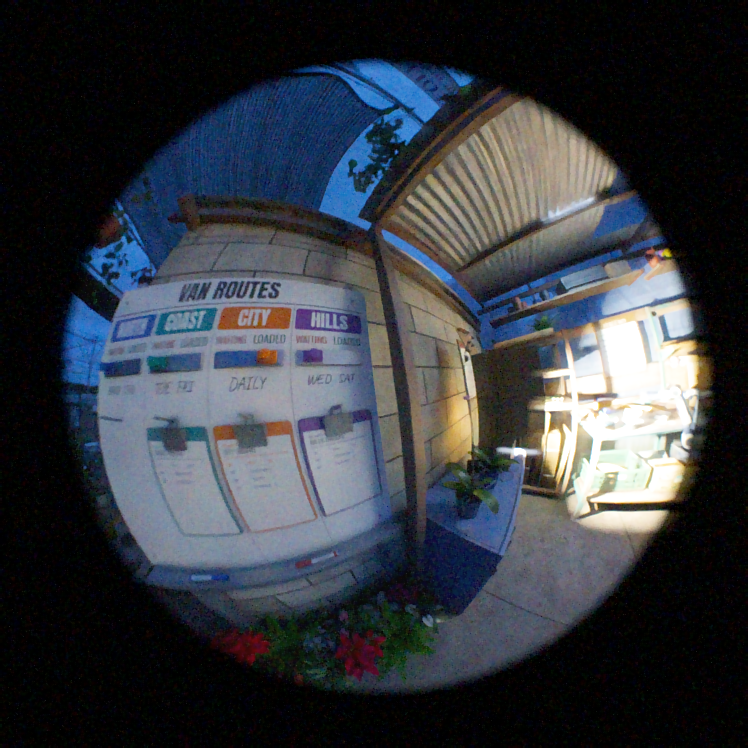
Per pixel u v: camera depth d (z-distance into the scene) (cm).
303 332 31.1
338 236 47.9
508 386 48.8
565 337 52.0
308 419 28.6
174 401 10.0
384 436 50.8
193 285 12.1
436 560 26.4
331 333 35.5
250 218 22.1
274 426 23.8
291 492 21.9
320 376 32.3
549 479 54.0
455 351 99.1
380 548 31.0
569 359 51.0
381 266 38.4
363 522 29.6
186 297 11.3
